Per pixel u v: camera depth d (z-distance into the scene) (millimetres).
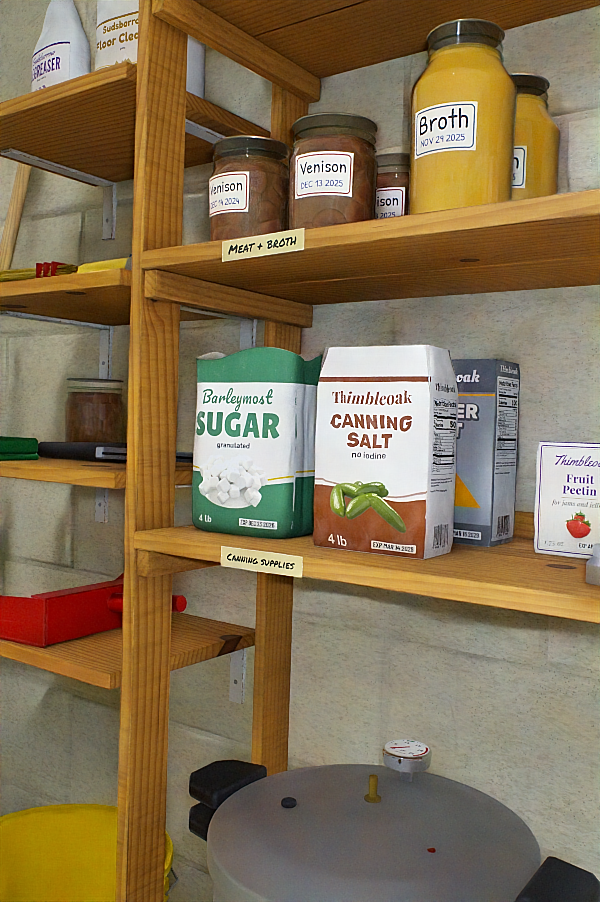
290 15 942
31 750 1481
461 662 997
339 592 1098
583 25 909
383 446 782
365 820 812
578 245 714
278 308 1057
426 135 730
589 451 801
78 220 1402
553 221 636
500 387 864
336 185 795
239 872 764
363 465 794
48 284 1012
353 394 800
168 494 939
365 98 1071
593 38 903
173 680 1275
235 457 888
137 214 898
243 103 1190
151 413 913
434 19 940
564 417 923
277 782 927
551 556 813
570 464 810
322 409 820
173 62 917
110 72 946
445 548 800
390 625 1053
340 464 808
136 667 911
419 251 759
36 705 1473
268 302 1040
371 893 722
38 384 1465
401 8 918
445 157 720
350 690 1089
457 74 714
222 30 951
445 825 820
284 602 1125
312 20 952
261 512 870
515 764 958
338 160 794
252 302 1015
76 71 1127
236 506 888
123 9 1046
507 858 791
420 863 758
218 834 832
